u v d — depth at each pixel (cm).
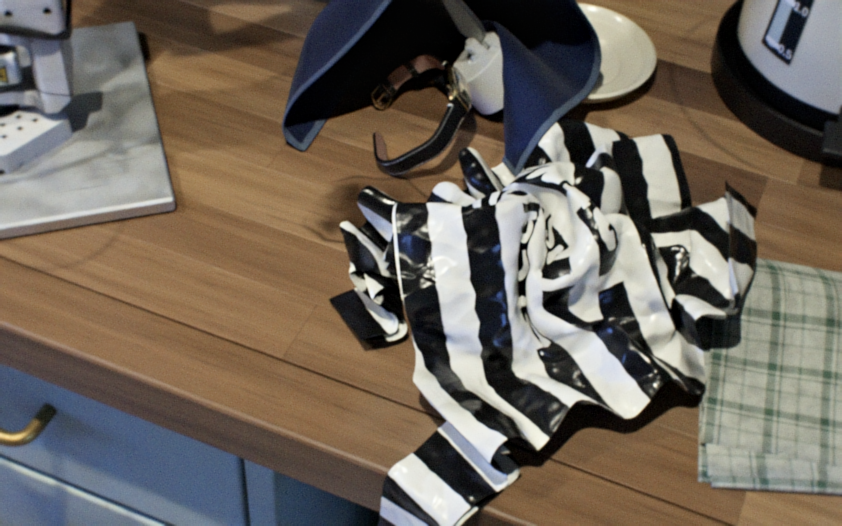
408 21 88.0
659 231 73.8
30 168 76.1
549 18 83.6
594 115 83.6
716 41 86.0
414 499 62.8
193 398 66.5
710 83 86.4
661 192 75.6
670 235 73.0
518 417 64.8
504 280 66.2
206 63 85.5
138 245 73.7
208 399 66.4
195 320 70.0
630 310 68.6
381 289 69.9
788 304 69.4
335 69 85.4
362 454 64.5
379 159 77.9
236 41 87.3
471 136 81.6
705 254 69.7
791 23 78.6
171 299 71.0
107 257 73.0
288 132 79.8
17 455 86.2
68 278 71.7
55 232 74.1
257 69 85.3
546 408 64.0
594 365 67.1
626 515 62.7
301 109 81.6
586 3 92.2
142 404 68.8
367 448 64.7
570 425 66.3
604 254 67.1
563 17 82.1
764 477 64.0
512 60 78.8
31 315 69.7
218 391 66.8
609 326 67.2
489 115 83.1
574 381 67.3
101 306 70.4
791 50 79.2
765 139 82.7
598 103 84.4
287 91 83.9
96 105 80.4
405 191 77.8
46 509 90.1
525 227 67.7
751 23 82.4
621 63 86.5
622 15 91.4
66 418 79.9
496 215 65.6
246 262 73.2
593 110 83.9
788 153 81.8
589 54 83.2
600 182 70.1
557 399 63.9
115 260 72.8
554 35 84.6
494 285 66.0
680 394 68.0
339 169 78.9
